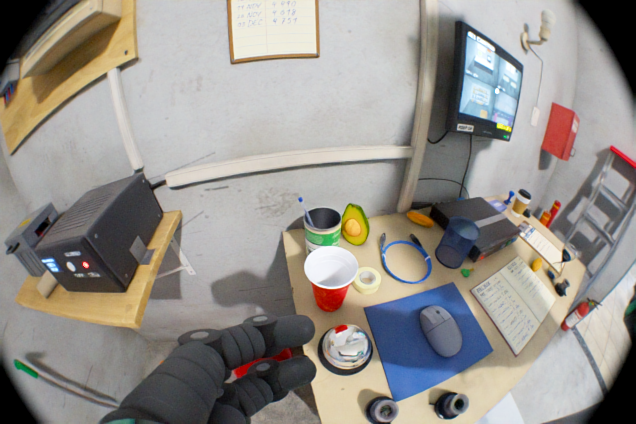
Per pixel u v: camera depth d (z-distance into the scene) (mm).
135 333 736
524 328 218
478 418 131
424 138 426
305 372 87
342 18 253
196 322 745
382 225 526
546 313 218
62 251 140
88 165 276
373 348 272
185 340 66
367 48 298
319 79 327
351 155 419
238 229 496
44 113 134
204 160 371
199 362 51
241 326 88
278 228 522
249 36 246
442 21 255
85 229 163
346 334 252
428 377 214
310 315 329
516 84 295
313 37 269
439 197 591
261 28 241
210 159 374
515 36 245
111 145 279
